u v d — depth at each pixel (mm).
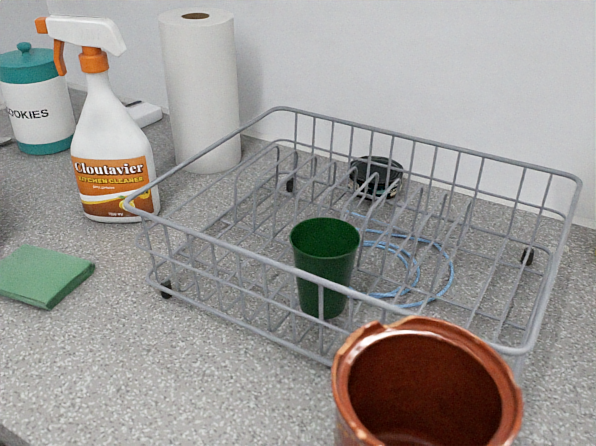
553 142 752
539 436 492
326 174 891
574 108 718
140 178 734
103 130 700
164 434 491
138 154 718
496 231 760
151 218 557
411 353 433
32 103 891
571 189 769
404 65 809
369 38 818
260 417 507
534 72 723
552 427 500
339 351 396
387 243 616
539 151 767
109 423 500
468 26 738
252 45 930
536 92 733
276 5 871
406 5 767
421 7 758
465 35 746
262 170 901
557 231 761
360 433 339
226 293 649
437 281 634
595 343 586
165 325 604
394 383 451
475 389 412
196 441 486
